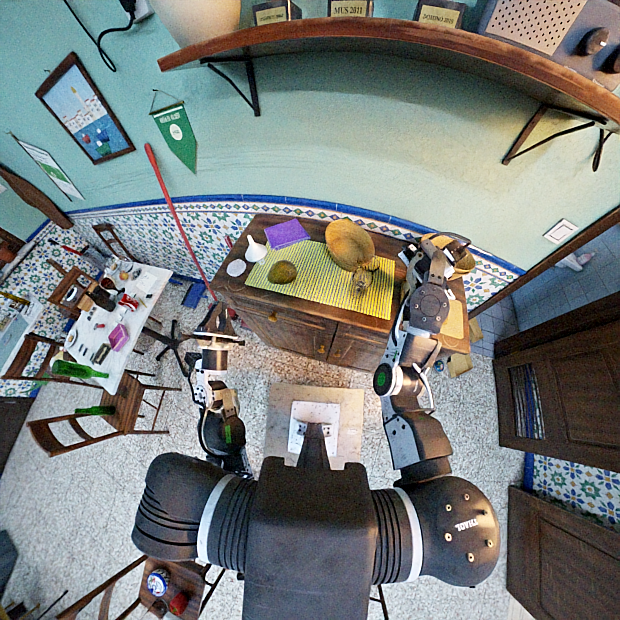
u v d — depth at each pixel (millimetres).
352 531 86
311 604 58
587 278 744
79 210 882
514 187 313
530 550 483
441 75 192
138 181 620
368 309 533
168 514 98
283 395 831
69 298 1098
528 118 182
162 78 254
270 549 78
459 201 435
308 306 540
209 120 378
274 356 1379
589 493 417
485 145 270
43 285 1080
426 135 315
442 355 585
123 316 708
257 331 995
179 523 97
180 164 535
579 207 248
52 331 1233
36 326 1058
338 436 751
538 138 199
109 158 478
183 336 285
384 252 627
